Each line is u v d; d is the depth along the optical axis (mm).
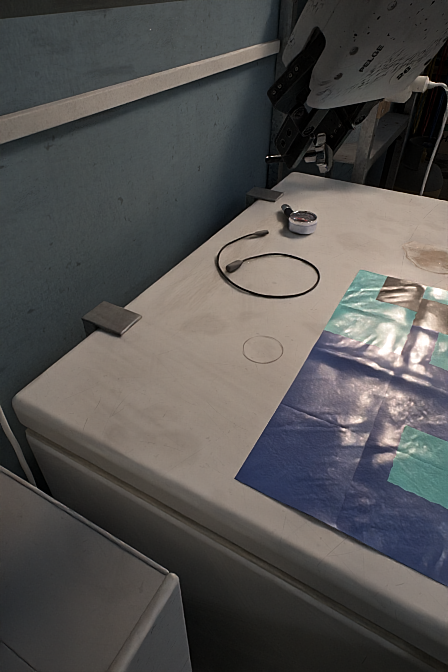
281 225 914
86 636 252
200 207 1003
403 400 547
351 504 442
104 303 693
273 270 781
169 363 598
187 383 570
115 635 252
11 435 536
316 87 292
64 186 646
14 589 271
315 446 495
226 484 460
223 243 855
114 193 743
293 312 687
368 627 422
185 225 971
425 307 695
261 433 510
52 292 692
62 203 653
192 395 554
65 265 698
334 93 299
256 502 445
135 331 650
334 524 426
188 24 770
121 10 636
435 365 595
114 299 835
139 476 480
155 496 488
